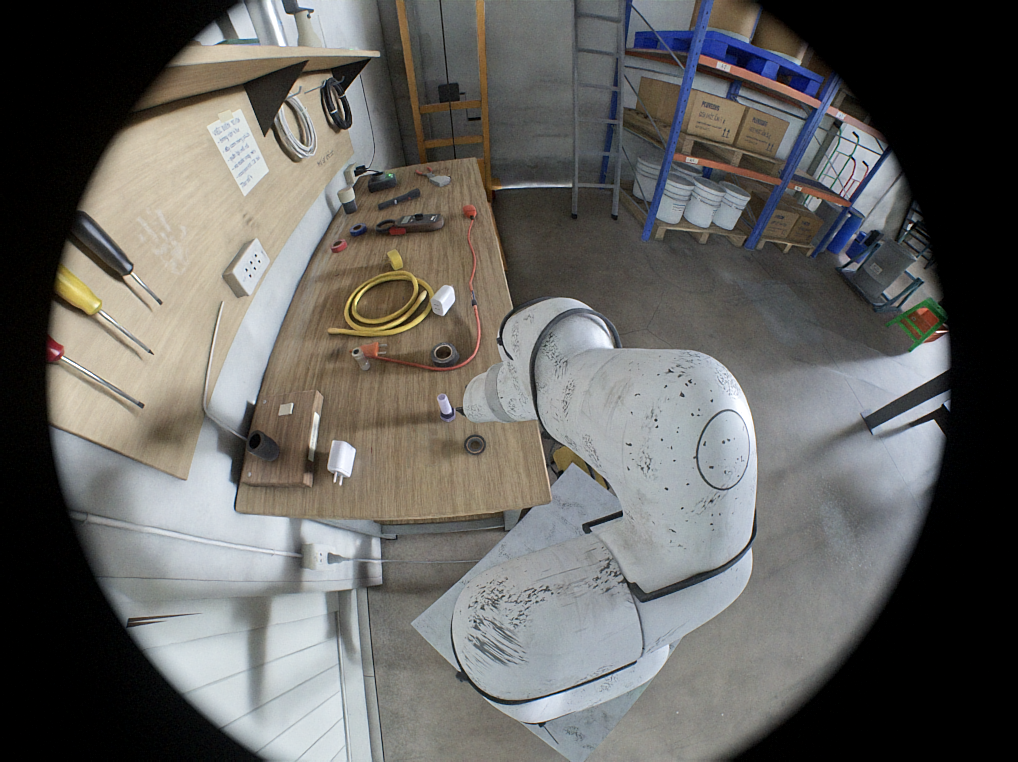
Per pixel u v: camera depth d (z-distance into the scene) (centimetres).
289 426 47.2
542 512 53.8
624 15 121.2
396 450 48.2
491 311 64.6
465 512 42.8
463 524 97.7
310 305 68.9
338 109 87.3
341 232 88.9
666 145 156.7
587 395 15.7
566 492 55.7
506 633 10.1
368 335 61.2
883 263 167.9
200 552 30.2
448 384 55.0
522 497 43.7
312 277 75.6
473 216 85.6
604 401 13.8
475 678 10.0
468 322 63.0
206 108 30.3
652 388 11.4
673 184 184.7
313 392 51.0
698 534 9.9
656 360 12.3
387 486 44.8
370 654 81.2
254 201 49.8
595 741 28.4
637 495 11.7
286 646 50.0
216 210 38.6
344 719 55.6
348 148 102.6
